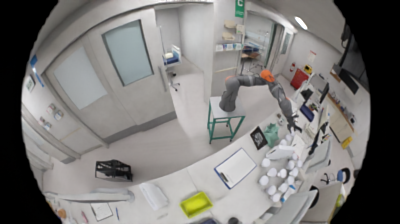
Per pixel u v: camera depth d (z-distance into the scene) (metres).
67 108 0.818
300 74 2.476
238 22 1.381
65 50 0.415
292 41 2.442
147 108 1.789
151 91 1.599
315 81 2.182
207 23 1.265
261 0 1.037
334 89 1.369
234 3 1.060
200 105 2.617
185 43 4.030
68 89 0.734
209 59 1.717
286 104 0.731
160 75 1.486
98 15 0.436
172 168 1.654
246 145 0.848
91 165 1.456
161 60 1.326
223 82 2.394
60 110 0.753
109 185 1.265
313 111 1.020
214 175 0.704
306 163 0.679
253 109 2.463
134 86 1.382
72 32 0.331
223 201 0.556
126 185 1.349
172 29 3.777
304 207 0.197
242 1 1.040
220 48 1.606
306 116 0.950
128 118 1.763
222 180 0.668
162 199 0.517
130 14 0.681
